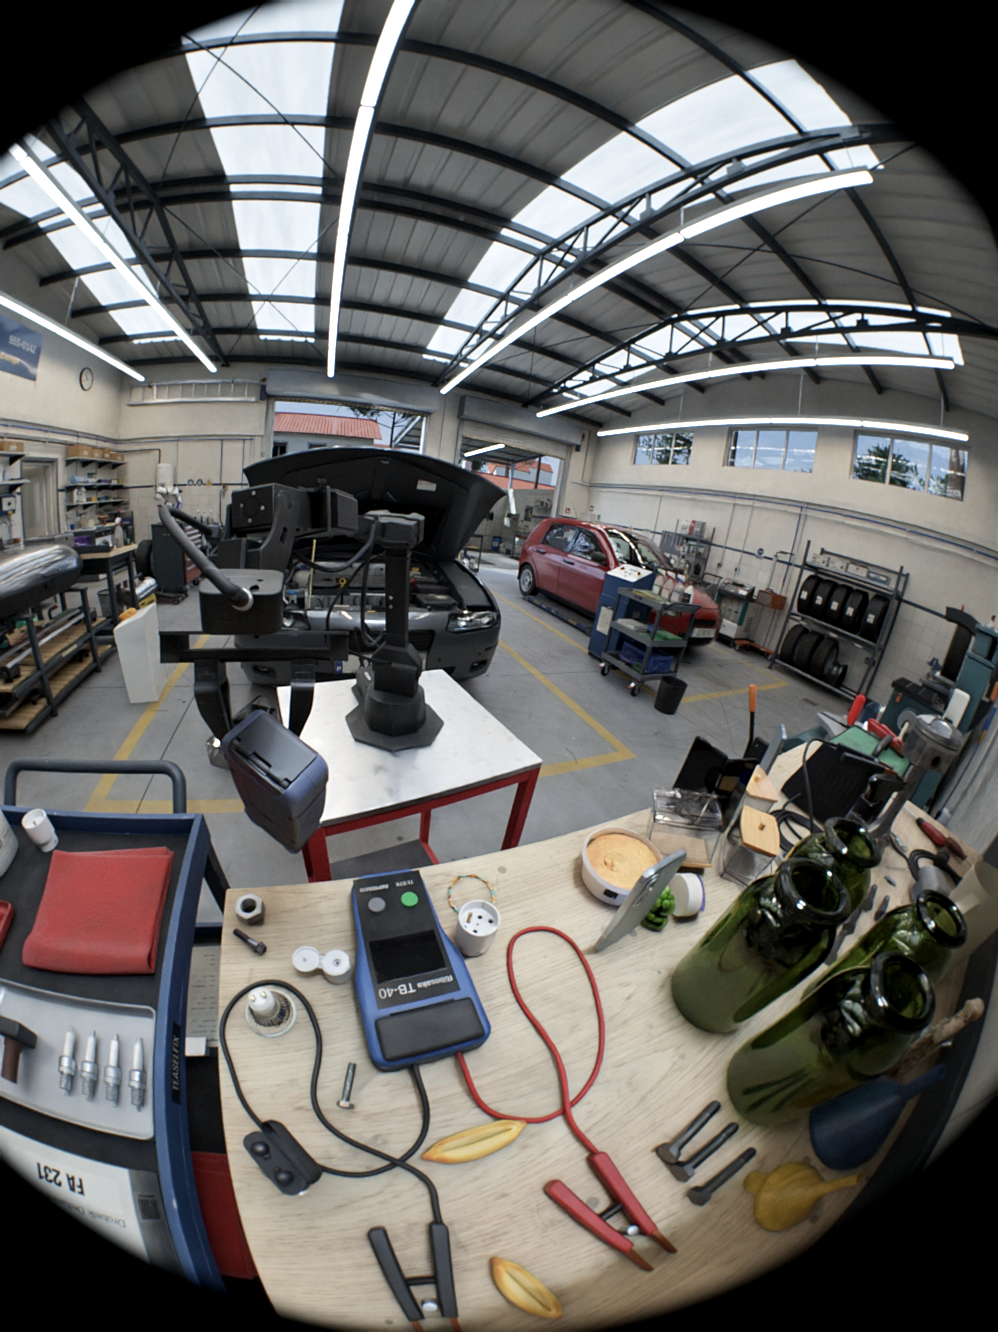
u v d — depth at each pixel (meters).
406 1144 0.158
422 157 1.672
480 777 0.685
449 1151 0.150
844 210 0.769
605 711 2.886
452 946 0.322
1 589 1.222
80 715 1.759
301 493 0.296
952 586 2.483
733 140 0.730
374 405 6.843
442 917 0.384
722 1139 0.130
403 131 1.278
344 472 2.087
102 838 0.404
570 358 5.711
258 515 0.264
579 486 9.231
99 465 4.734
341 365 6.217
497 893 0.424
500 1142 0.158
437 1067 0.228
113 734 1.704
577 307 4.200
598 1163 0.134
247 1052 0.202
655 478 7.248
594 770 2.151
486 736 0.817
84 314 2.681
